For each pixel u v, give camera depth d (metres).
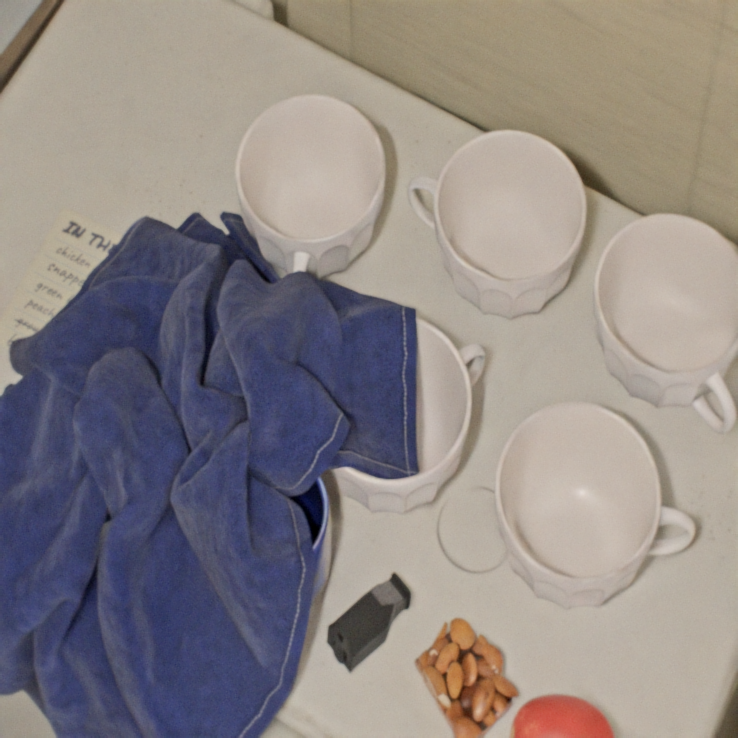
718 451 1.383
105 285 1.361
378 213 1.446
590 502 1.350
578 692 1.295
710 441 1.387
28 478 1.335
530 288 1.374
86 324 1.335
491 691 1.276
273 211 1.476
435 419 1.379
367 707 1.293
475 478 1.376
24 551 1.322
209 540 1.268
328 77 1.557
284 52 1.571
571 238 1.423
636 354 1.412
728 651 1.309
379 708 1.292
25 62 1.574
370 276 1.462
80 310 1.340
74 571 1.303
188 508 1.282
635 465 1.314
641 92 1.542
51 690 1.343
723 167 1.546
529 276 1.447
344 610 1.328
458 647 1.294
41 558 1.318
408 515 1.363
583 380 1.414
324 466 1.285
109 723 1.344
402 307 1.354
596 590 1.265
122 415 1.288
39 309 1.452
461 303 1.449
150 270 1.439
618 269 1.404
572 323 1.439
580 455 1.344
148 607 1.309
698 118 1.525
